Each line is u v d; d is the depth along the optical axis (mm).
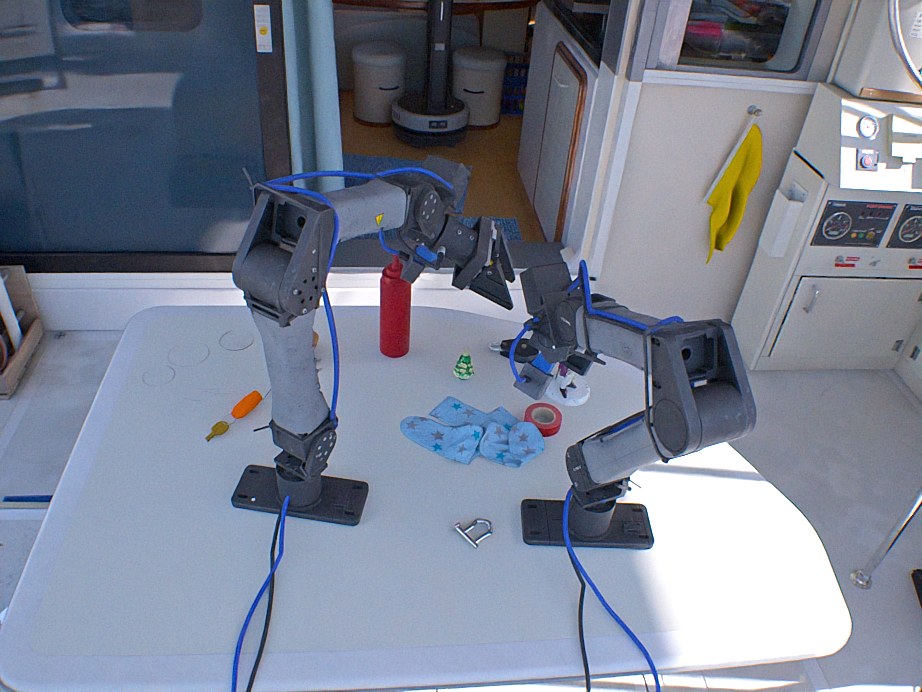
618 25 2076
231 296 2396
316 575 931
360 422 1163
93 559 919
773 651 888
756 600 945
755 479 1124
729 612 928
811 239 2192
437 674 837
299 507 992
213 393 1190
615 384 1285
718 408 700
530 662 857
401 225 937
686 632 902
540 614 910
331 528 993
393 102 3845
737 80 2106
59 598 868
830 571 990
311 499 997
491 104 4058
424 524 1011
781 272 2307
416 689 833
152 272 2327
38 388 2181
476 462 1112
